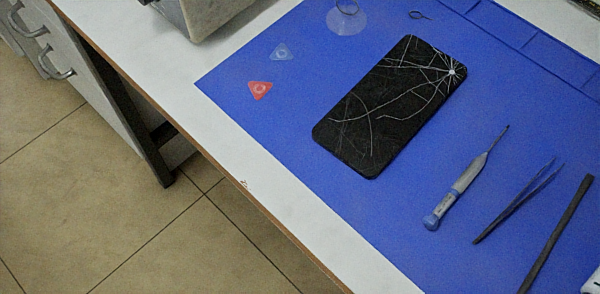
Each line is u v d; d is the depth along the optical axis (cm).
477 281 43.7
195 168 137.8
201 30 55.4
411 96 52.0
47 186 136.9
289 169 49.5
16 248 128.9
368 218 46.8
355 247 45.8
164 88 54.9
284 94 53.7
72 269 125.8
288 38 57.3
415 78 53.0
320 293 120.7
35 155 141.7
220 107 53.3
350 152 49.2
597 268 42.6
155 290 122.5
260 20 59.0
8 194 136.2
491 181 48.1
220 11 55.7
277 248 126.3
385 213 47.0
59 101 150.1
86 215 132.5
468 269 44.2
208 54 56.9
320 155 50.1
